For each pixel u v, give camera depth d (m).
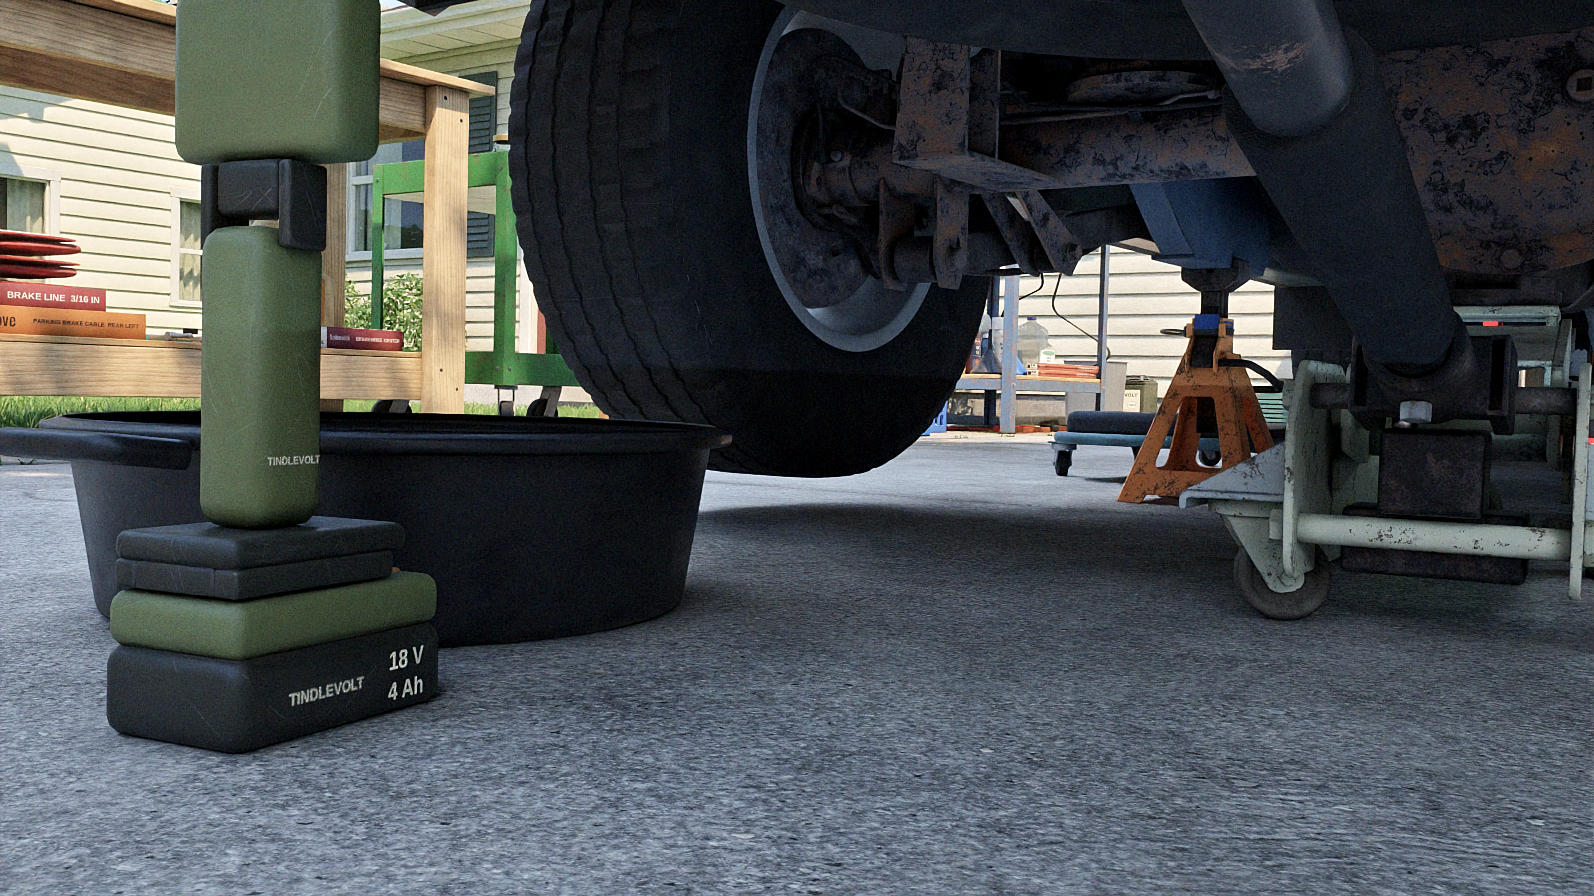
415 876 0.404
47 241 2.527
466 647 0.753
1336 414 0.936
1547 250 1.105
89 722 0.571
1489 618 0.949
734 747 0.558
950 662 0.745
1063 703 0.653
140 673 0.540
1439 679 0.733
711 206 1.344
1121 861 0.432
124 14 2.457
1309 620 0.920
